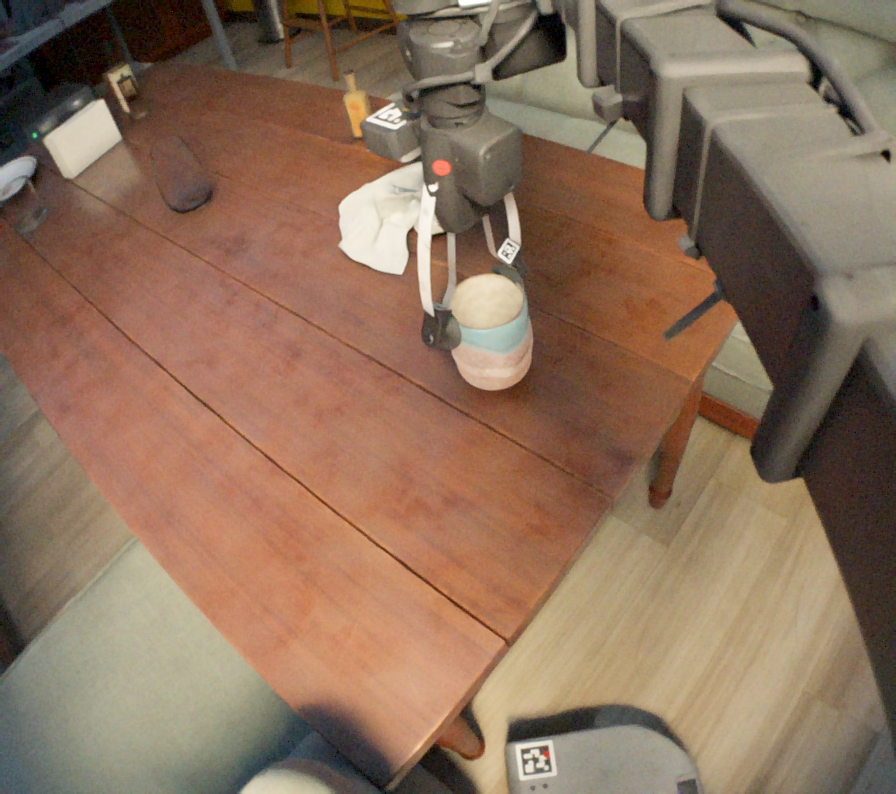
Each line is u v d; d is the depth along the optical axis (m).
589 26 0.224
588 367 0.645
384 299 0.756
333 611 0.529
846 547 0.107
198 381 0.724
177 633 0.881
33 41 1.799
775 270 0.126
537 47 0.362
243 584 0.556
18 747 0.768
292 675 0.498
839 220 0.113
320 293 0.782
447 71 0.357
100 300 0.866
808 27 1.105
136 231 0.965
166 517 0.614
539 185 0.850
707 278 0.696
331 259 0.820
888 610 0.092
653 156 0.173
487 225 0.523
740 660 1.097
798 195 0.120
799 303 0.118
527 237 0.785
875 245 0.108
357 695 0.480
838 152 0.124
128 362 0.768
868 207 0.115
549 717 1.103
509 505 0.565
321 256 0.828
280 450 0.643
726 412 1.239
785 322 0.126
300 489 0.610
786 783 0.931
